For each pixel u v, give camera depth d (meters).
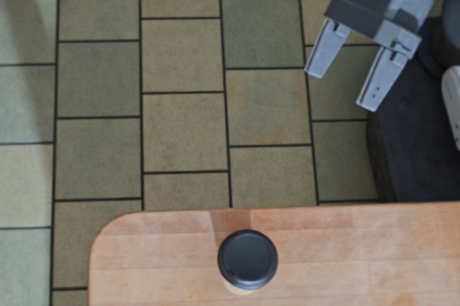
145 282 0.939
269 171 1.905
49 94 1.936
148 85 1.961
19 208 1.837
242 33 2.025
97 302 0.927
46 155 1.884
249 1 2.058
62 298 1.775
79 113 1.925
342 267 0.959
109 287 0.934
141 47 1.996
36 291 1.776
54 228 1.827
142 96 1.952
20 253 1.802
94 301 0.927
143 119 1.930
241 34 2.024
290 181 1.900
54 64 1.966
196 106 1.950
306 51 2.020
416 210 0.990
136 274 0.941
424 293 0.955
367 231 0.976
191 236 0.961
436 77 1.808
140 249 0.951
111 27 2.008
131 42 1.997
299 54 2.016
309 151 1.929
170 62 1.985
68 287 1.784
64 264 1.800
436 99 1.809
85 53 1.979
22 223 1.826
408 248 0.973
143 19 2.023
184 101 1.952
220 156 1.911
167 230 0.961
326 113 1.966
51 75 1.953
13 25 1.992
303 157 1.923
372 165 1.872
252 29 2.031
